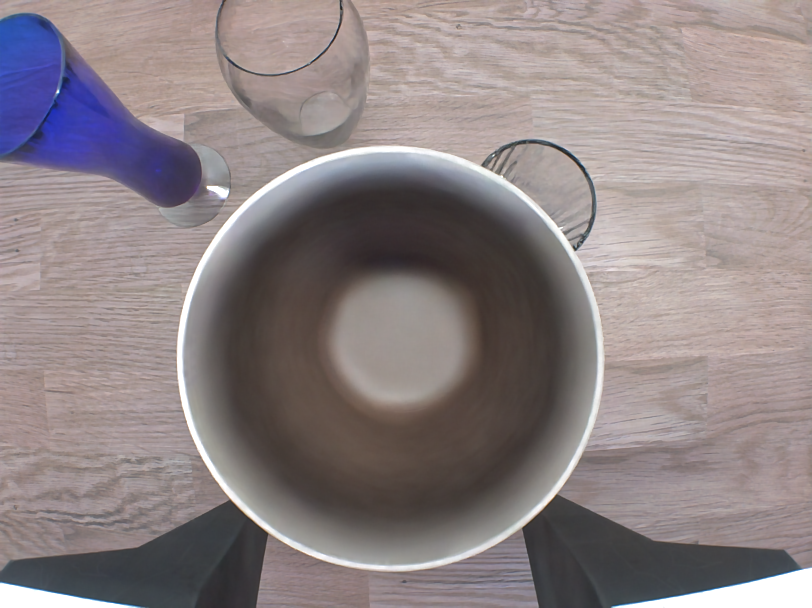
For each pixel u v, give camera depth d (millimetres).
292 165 374
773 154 371
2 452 375
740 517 369
